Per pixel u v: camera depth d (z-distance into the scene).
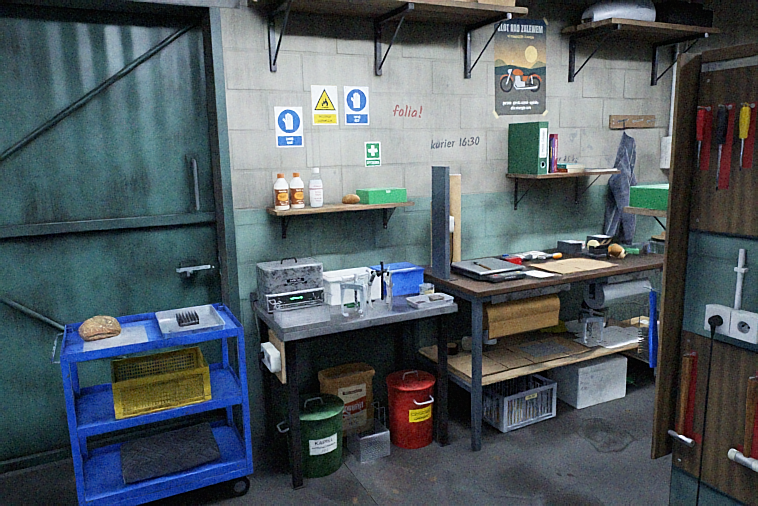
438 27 3.335
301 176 3.097
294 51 2.982
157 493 2.469
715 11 4.374
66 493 2.732
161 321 2.748
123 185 2.975
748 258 1.811
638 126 4.161
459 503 2.587
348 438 3.187
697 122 1.851
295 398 2.659
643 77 4.136
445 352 3.007
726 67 1.815
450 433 3.216
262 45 2.905
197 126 3.096
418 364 3.557
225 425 3.034
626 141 4.011
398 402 3.026
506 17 3.064
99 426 2.323
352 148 3.206
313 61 3.033
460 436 3.180
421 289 3.072
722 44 4.466
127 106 2.938
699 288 1.972
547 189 3.887
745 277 1.826
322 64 3.058
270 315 2.809
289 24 2.948
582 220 4.075
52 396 2.978
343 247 3.272
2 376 2.858
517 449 3.032
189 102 3.059
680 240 1.976
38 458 2.951
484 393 3.467
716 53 1.838
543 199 3.884
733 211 1.820
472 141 3.555
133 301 3.081
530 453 2.990
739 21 4.516
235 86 2.873
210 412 3.367
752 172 1.756
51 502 2.664
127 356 3.118
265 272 2.785
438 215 3.109
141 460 2.581
